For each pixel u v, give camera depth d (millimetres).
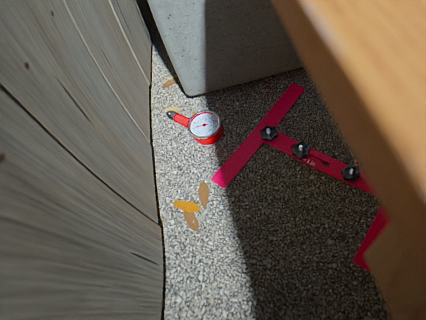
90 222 210
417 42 89
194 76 545
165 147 504
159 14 457
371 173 82
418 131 65
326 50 98
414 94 74
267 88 618
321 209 404
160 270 297
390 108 71
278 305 295
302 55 132
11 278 145
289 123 545
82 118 266
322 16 104
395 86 77
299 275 322
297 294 303
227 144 512
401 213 66
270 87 619
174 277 320
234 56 550
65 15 291
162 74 659
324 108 568
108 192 257
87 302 187
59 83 242
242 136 526
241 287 311
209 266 332
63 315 169
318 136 518
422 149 61
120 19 502
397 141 65
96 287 197
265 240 366
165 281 317
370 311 286
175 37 488
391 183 69
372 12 103
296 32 132
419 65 82
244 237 370
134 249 261
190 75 541
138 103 477
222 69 558
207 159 486
